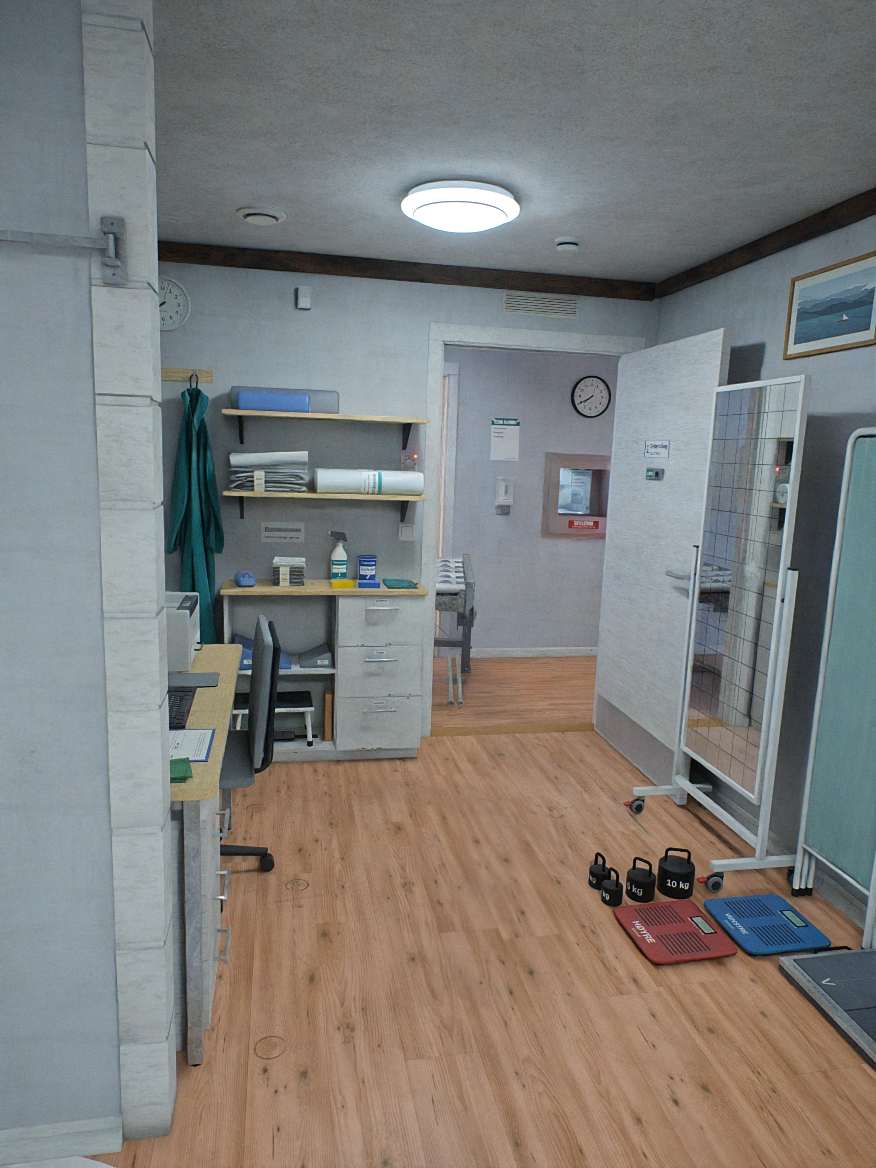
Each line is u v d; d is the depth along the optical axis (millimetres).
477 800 3487
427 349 3897
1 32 1327
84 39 1345
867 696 2465
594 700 4538
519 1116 1825
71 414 1451
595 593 6052
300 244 3533
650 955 2395
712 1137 1788
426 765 3856
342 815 3295
